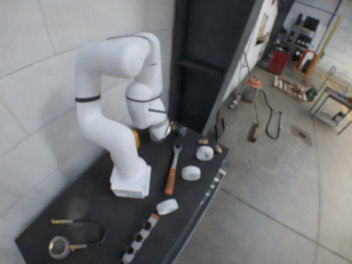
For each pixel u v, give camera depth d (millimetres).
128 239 409
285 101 3206
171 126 751
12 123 309
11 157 337
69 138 522
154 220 455
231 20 567
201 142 694
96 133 347
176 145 655
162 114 506
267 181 1675
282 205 1456
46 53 310
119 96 655
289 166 1851
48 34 286
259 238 1216
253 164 1843
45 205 525
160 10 552
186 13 641
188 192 542
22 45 247
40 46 286
